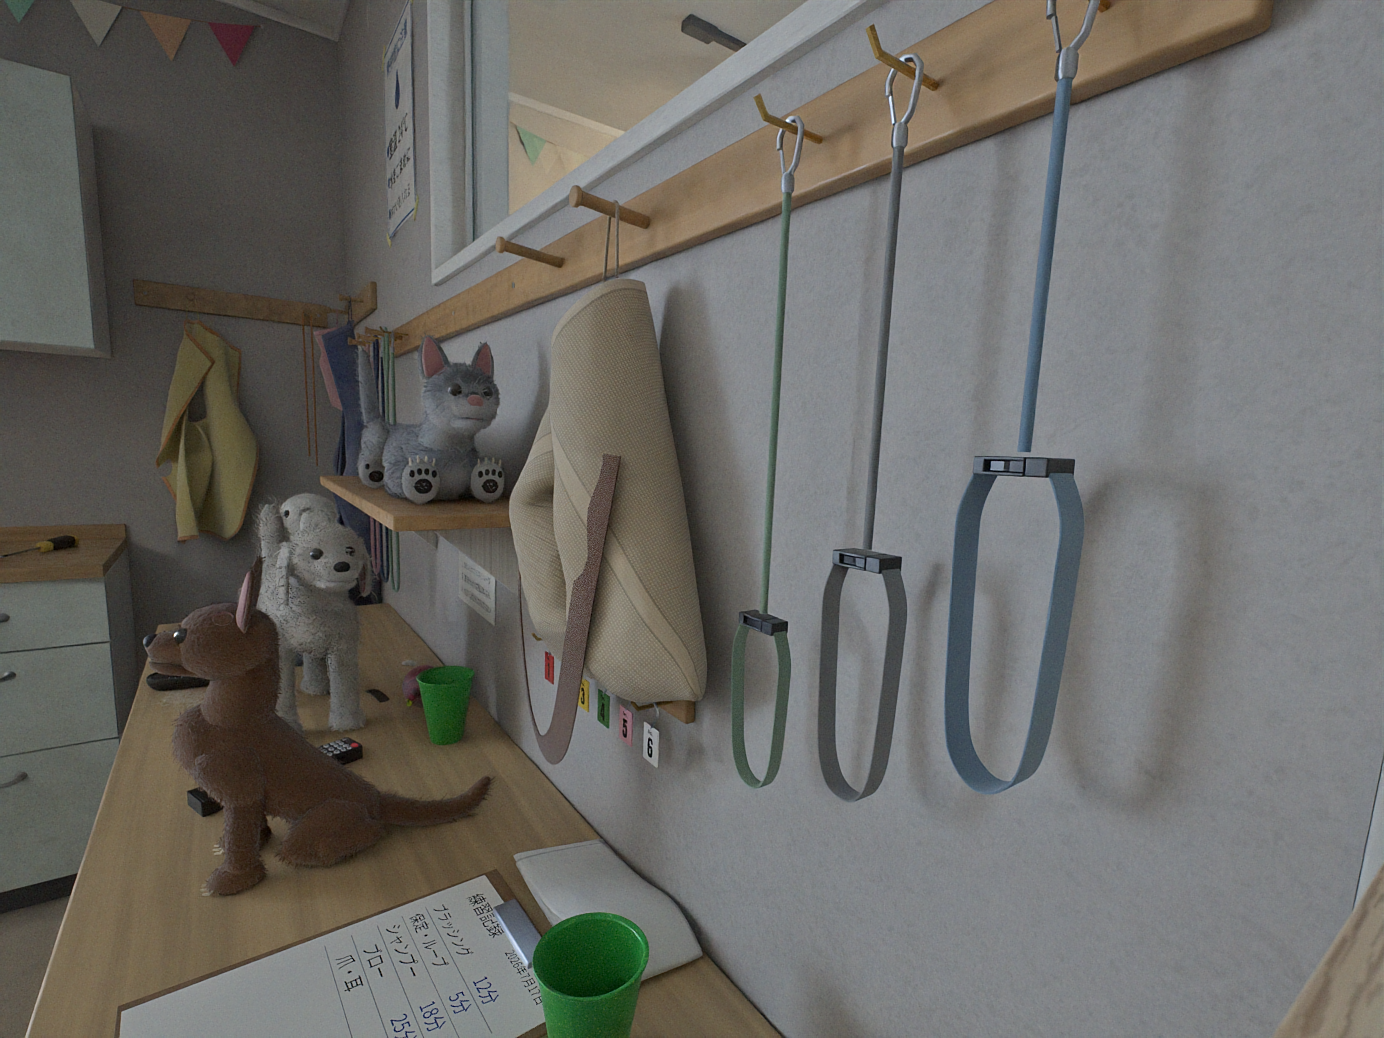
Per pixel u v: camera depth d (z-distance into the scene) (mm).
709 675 611
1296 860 274
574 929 521
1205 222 289
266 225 2054
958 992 410
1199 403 294
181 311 1965
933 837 420
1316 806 268
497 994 570
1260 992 287
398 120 1478
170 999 551
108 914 647
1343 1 251
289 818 725
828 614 418
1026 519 360
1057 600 298
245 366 2073
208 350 1973
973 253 378
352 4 1865
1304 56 260
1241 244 279
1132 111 309
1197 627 299
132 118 1847
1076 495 302
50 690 1567
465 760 982
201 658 652
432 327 1272
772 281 515
